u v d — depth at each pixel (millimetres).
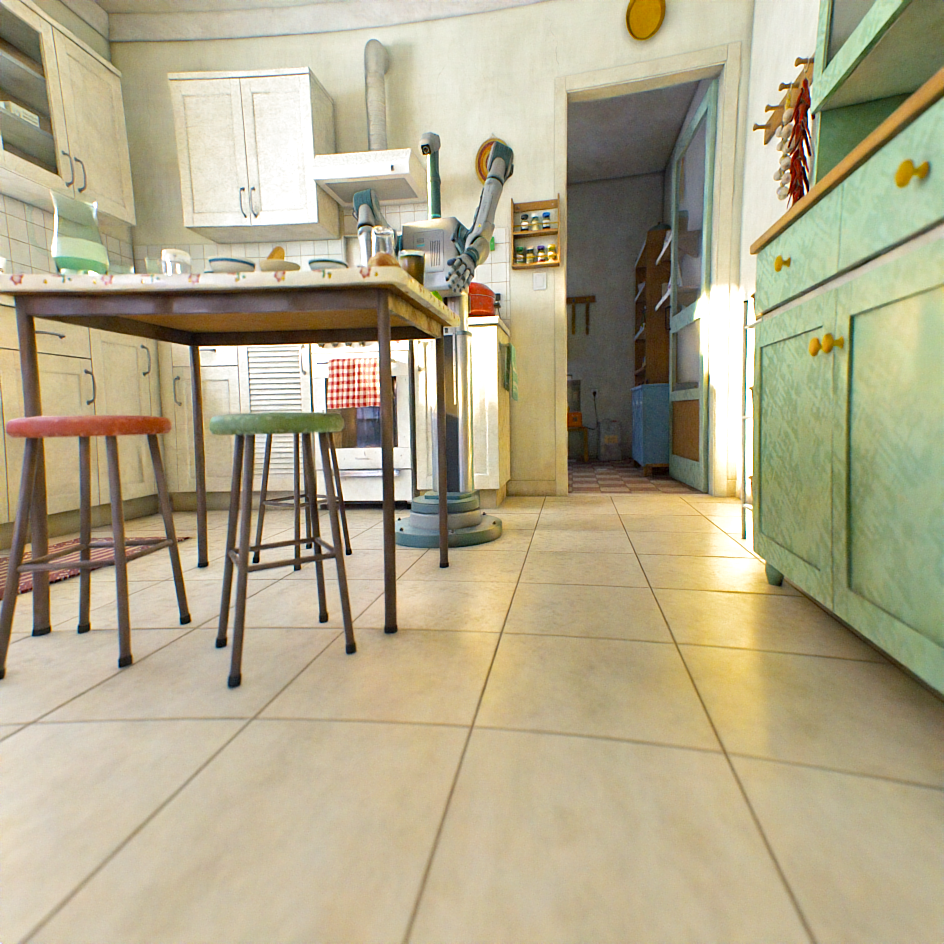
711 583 1843
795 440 1543
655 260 5475
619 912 674
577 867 731
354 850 770
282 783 911
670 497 3601
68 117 3374
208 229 3772
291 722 1080
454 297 2635
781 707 1108
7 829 892
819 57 1762
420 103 3788
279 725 1073
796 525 1547
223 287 1447
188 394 3534
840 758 967
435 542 2369
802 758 960
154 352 3520
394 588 1473
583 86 3605
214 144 3682
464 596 1744
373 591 1826
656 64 3531
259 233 3822
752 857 758
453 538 2372
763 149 3157
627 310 6508
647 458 4688
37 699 1270
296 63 3915
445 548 2071
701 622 1514
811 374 1447
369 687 1193
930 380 1011
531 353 3738
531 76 3662
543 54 3644
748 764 936
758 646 1372
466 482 2663
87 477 1576
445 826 800
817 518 1422
